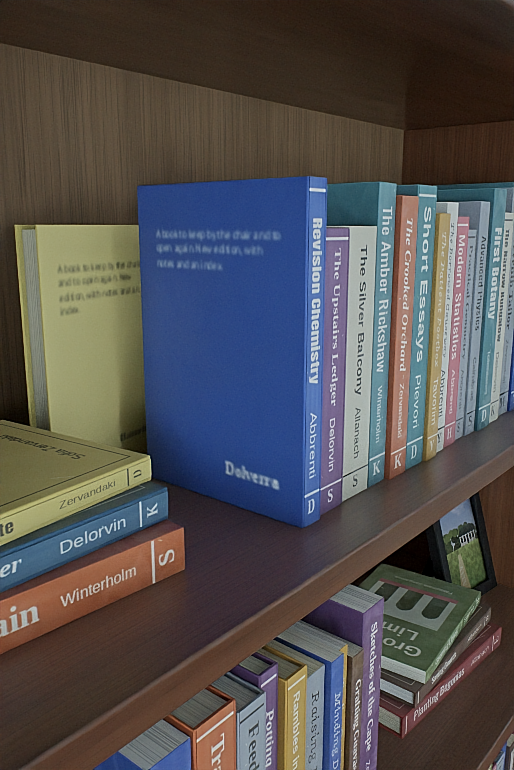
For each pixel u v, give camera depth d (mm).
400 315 465
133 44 482
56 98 518
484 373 596
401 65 545
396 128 899
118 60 529
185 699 288
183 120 617
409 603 784
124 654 290
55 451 375
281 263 386
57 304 443
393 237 451
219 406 436
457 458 534
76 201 544
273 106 708
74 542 319
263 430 416
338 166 811
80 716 253
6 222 501
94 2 391
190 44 482
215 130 649
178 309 445
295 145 744
